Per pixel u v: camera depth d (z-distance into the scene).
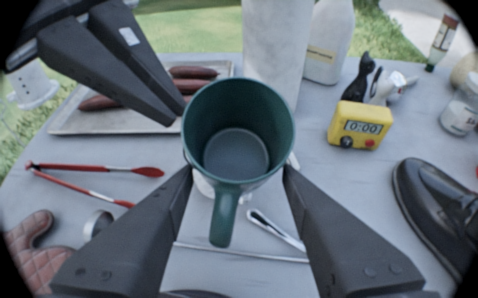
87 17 0.162
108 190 0.344
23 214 0.313
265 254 0.269
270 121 0.207
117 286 0.070
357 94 0.432
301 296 0.246
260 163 0.251
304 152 0.386
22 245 0.255
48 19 0.132
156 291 0.093
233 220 0.157
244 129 0.260
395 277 0.073
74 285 0.068
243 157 0.252
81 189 0.318
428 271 0.251
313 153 0.384
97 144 0.410
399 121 0.434
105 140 0.417
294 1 0.277
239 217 0.312
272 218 0.310
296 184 0.142
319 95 0.492
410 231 0.288
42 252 0.252
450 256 0.235
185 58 0.619
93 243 0.088
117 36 0.164
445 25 0.458
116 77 0.154
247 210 0.318
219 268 0.269
